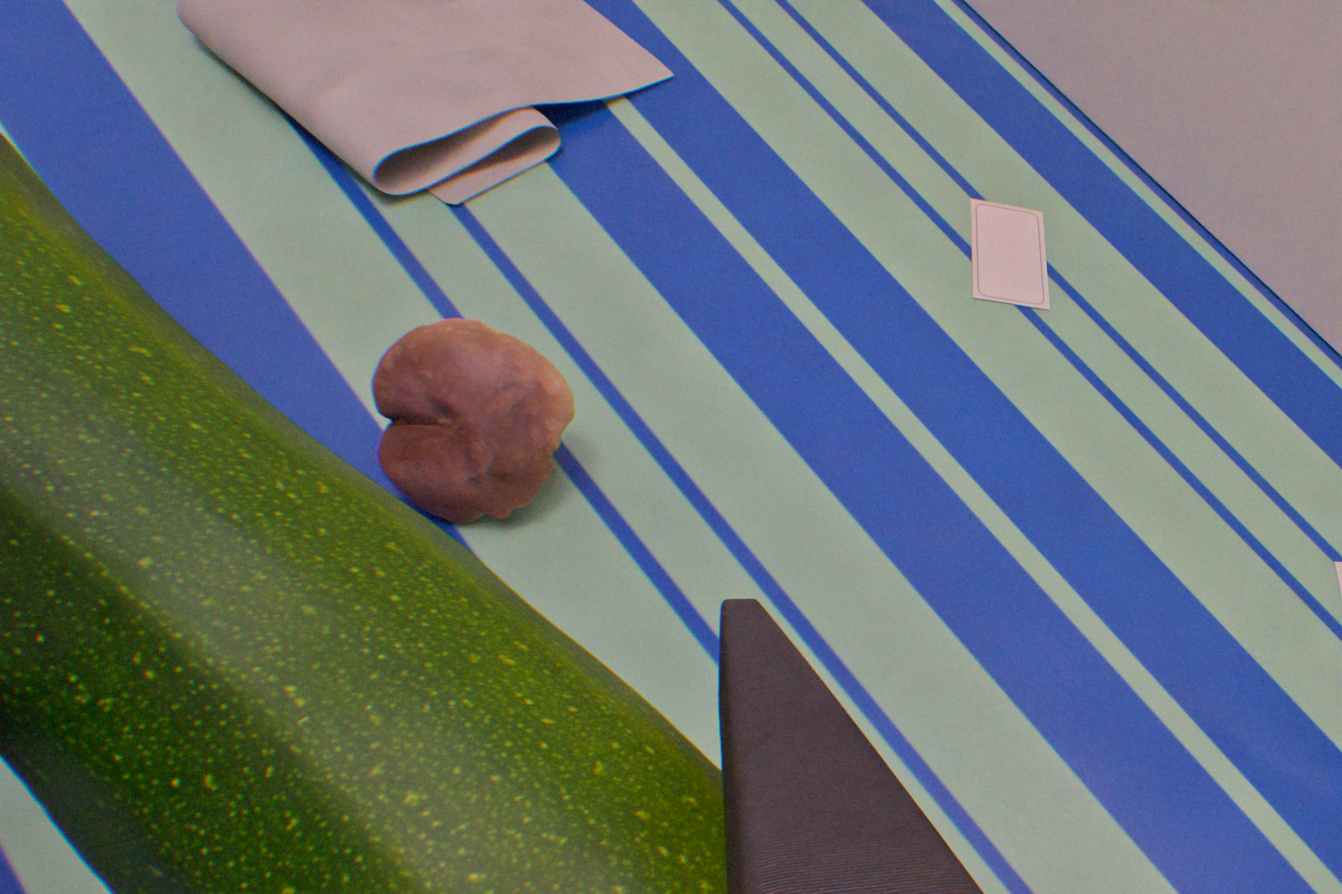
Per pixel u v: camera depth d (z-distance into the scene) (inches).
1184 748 14.26
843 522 14.54
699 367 15.19
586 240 15.80
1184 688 14.76
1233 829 13.84
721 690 4.75
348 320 13.94
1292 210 18.78
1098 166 20.39
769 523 14.20
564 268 15.41
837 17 20.44
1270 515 16.94
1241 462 17.37
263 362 13.29
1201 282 19.47
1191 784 14.00
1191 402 17.76
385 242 14.75
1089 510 15.91
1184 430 17.37
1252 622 15.71
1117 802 13.56
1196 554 16.07
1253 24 17.64
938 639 14.03
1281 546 16.66
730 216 16.90
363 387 13.51
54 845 10.10
